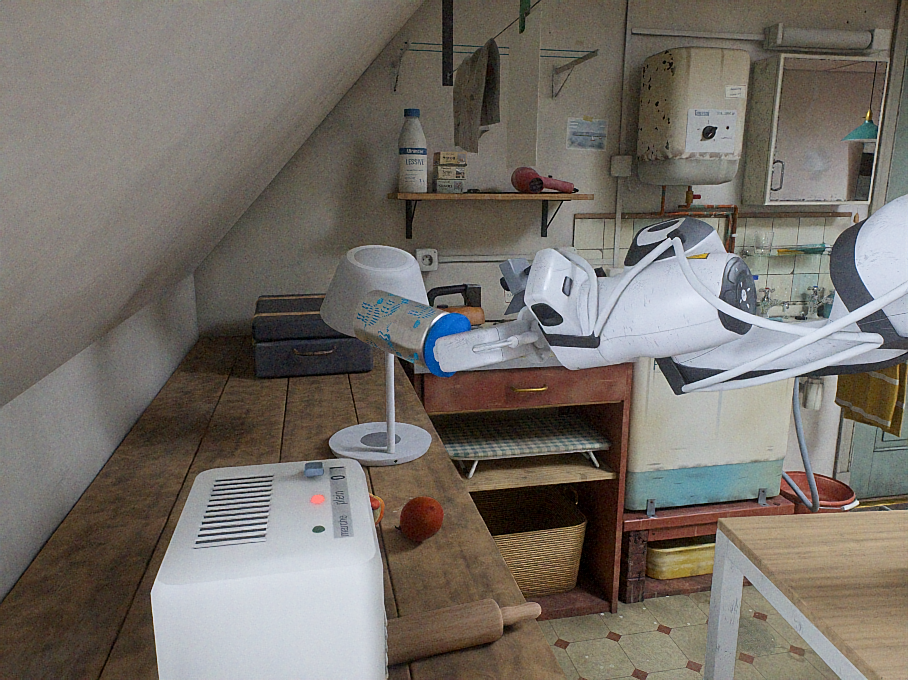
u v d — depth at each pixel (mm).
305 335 1695
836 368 583
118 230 626
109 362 1239
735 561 954
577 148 2328
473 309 2187
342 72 1452
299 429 1345
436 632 677
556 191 2346
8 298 472
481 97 1202
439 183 2101
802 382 2732
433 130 2213
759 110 2380
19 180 330
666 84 2114
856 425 2835
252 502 455
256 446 1256
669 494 2150
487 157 2270
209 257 2151
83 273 634
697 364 690
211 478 494
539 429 2174
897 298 467
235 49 504
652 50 2311
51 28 248
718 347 676
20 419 861
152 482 1100
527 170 2118
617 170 2343
